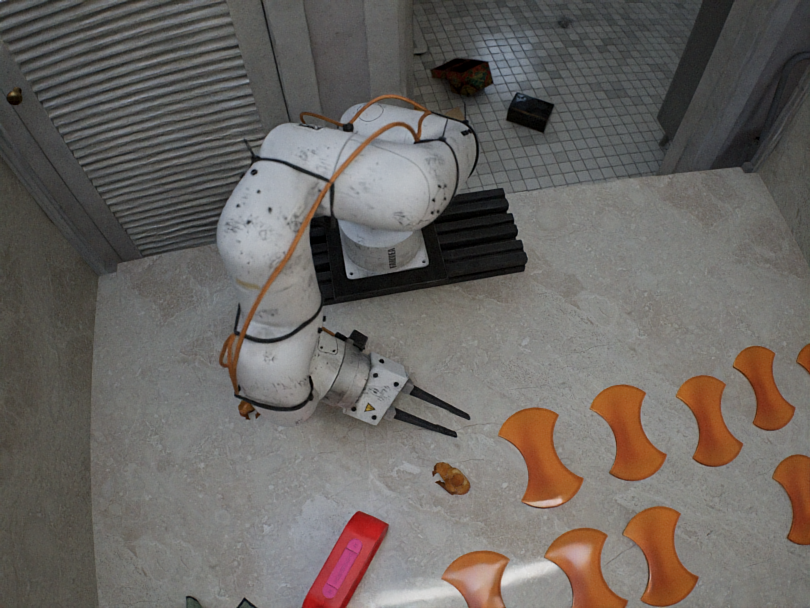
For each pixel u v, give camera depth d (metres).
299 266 0.485
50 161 1.090
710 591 0.683
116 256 1.443
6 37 0.805
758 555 0.700
